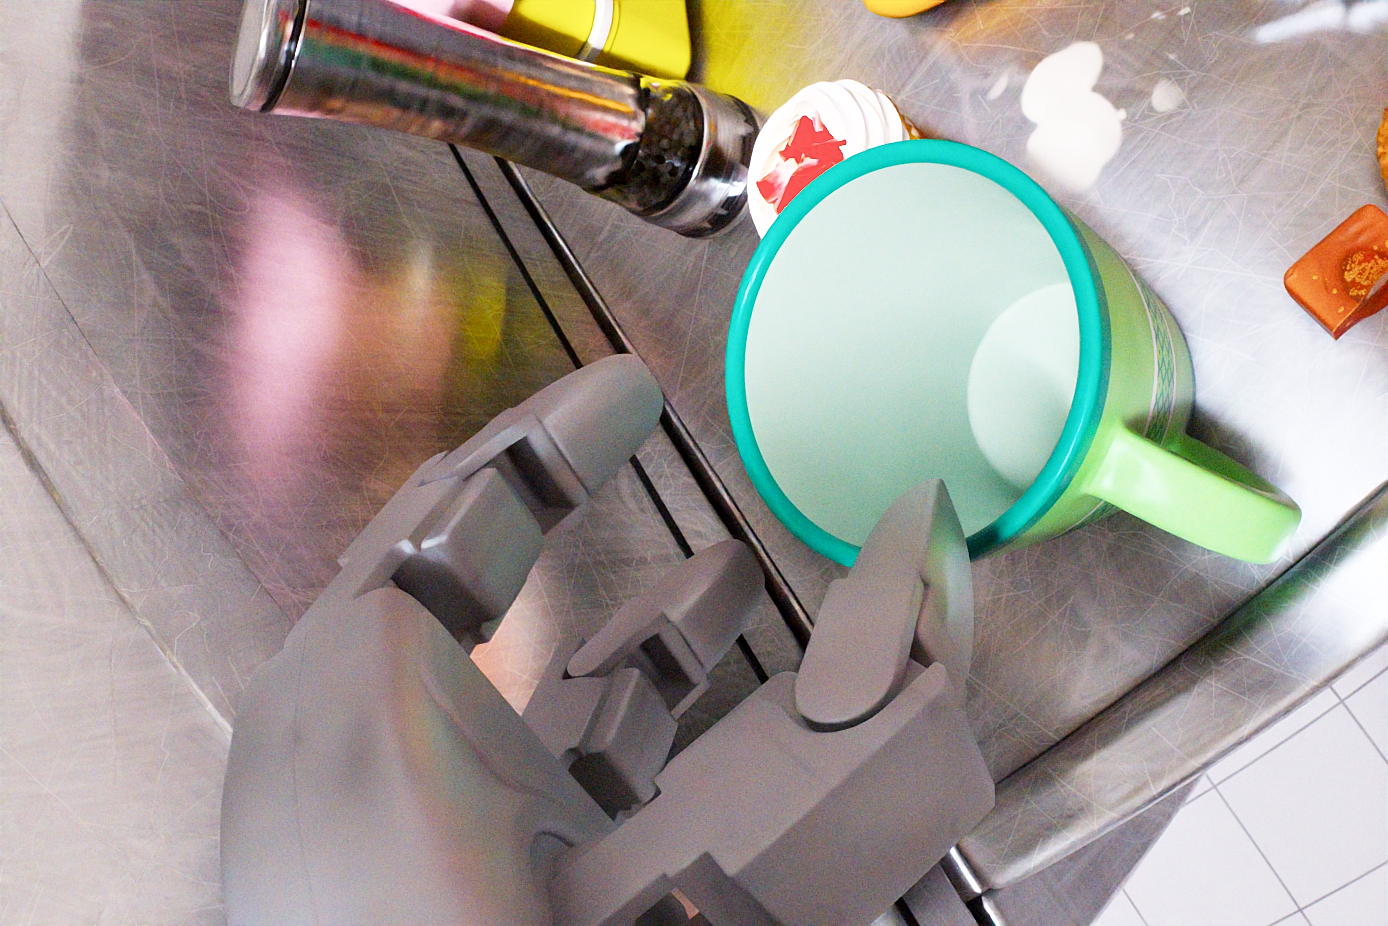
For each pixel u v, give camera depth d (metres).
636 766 0.167
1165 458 0.137
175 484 0.201
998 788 0.238
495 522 0.149
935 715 0.093
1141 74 0.216
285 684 0.106
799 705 0.102
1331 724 0.822
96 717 0.153
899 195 0.176
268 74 0.199
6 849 0.124
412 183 0.398
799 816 0.087
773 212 0.267
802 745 0.096
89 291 0.231
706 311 0.352
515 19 0.290
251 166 0.330
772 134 0.266
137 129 0.302
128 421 0.205
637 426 0.179
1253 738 0.185
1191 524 0.137
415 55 0.224
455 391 0.302
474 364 0.320
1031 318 0.243
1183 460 0.136
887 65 0.282
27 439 0.181
